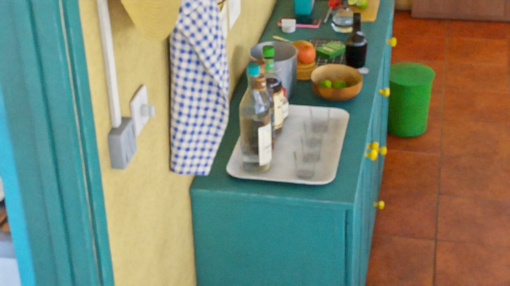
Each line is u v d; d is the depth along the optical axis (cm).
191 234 257.7
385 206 392.5
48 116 165.7
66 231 177.9
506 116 457.0
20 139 169.3
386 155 428.1
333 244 251.1
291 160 260.9
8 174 173.8
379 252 365.2
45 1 154.5
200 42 214.5
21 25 156.3
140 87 201.8
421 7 562.3
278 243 254.6
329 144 268.0
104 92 181.2
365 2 351.0
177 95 222.2
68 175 171.2
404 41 536.6
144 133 208.3
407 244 369.4
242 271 261.9
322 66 298.4
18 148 170.4
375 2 357.6
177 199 240.3
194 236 259.2
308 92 297.2
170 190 233.1
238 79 304.0
